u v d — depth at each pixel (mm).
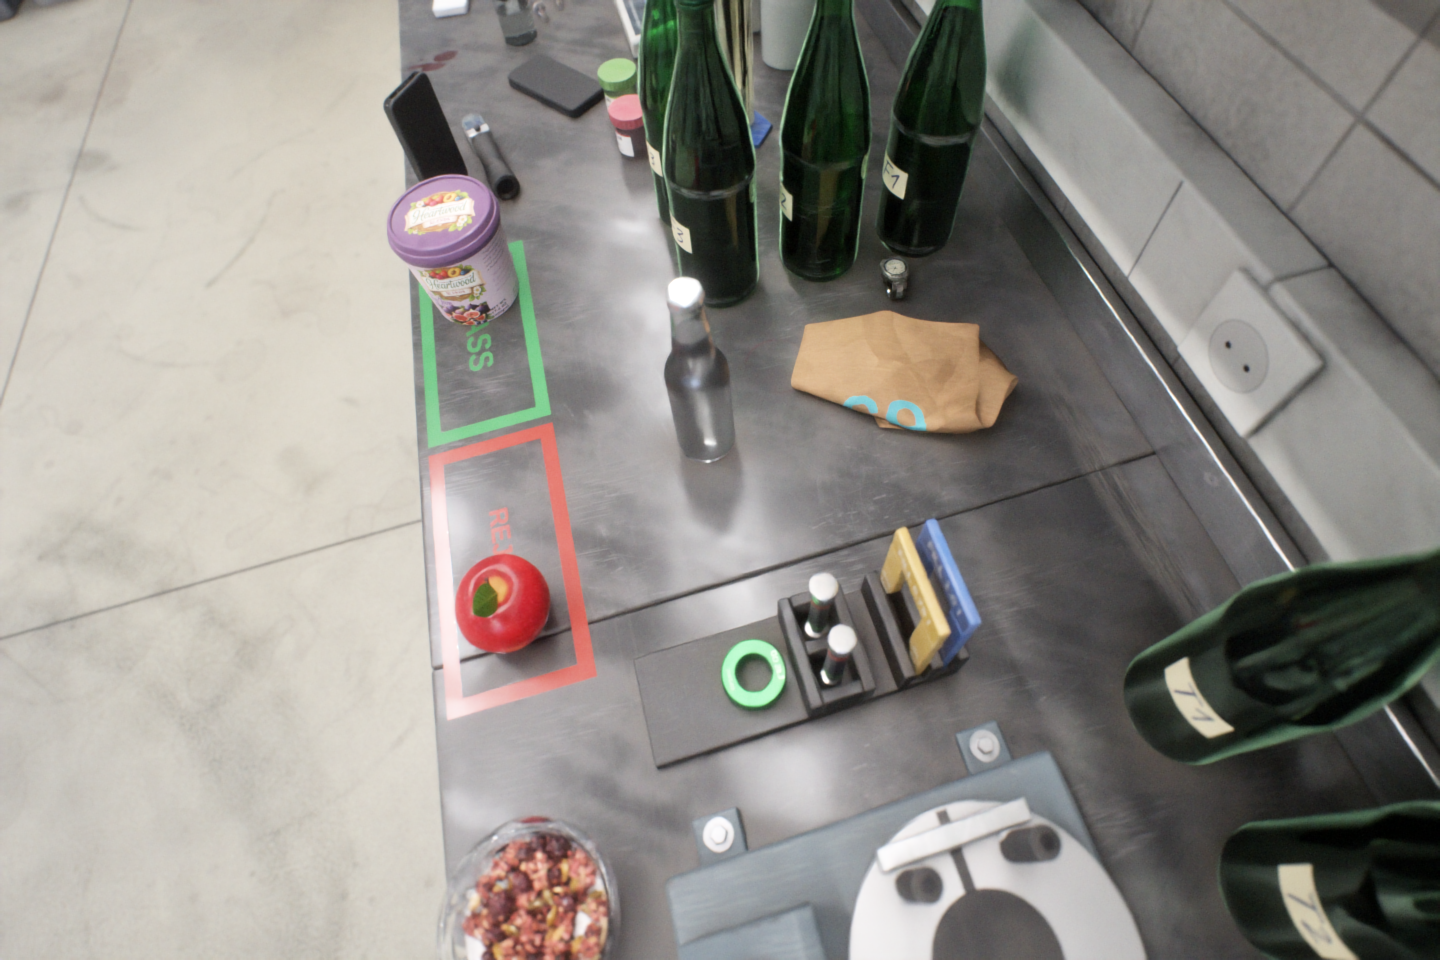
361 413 1833
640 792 532
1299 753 519
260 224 2217
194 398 1887
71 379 1946
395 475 1735
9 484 1783
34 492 1767
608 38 1023
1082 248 696
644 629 593
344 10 2834
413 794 1377
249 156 2394
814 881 449
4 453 1832
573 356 737
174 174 2371
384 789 1384
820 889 447
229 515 1704
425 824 1349
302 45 2723
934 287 758
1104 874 423
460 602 545
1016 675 559
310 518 1689
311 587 1601
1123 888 484
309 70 2632
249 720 1461
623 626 595
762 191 845
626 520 643
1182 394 608
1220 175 496
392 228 684
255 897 1300
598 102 948
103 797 1398
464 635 546
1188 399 605
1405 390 402
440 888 1295
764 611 595
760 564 616
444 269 684
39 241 2243
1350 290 440
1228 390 495
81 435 1847
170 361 1957
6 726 1477
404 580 1599
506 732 557
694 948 429
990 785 471
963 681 559
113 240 2223
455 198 700
